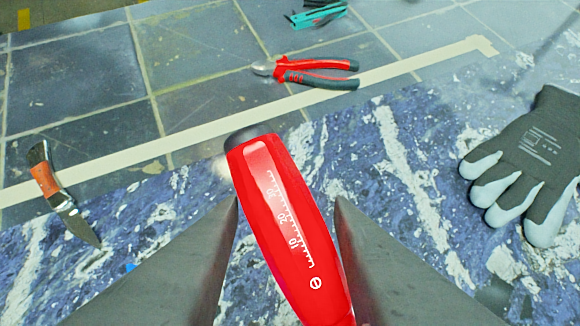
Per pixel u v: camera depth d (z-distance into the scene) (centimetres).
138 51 44.1
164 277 7.4
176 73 41.7
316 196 32.0
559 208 29.7
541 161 32.3
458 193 32.3
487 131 36.7
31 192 32.1
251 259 28.5
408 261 8.1
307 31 46.9
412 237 29.8
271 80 41.2
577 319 26.1
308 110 38.4
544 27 47.9
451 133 36.5
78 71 41.8
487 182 31.3
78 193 32.1
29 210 31.0
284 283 10.5
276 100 39.3
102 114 37.8
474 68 42.6
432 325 6.2
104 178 33.0
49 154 34.1
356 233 9.5
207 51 44.2
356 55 44.0
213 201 31.6
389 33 46.8
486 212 30.3
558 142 33.5
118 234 29.7
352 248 9.1
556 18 49.2
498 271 28.1
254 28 47.1
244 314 26.1
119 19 48.1
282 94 39.8
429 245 29.4
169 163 34.1
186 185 32.5
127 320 6.2
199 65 42.6
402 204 31.6
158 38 45.7
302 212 10.5
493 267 28.3
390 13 49.5
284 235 10.2
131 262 28.3
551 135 34.0
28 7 195.8
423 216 30.9
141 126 36.8
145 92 39.8
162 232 29.8
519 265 28.4
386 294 7.0
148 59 43.2
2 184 32.6
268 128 11.4
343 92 40.1
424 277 7.5
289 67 41.2
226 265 10.0
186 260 8.1
